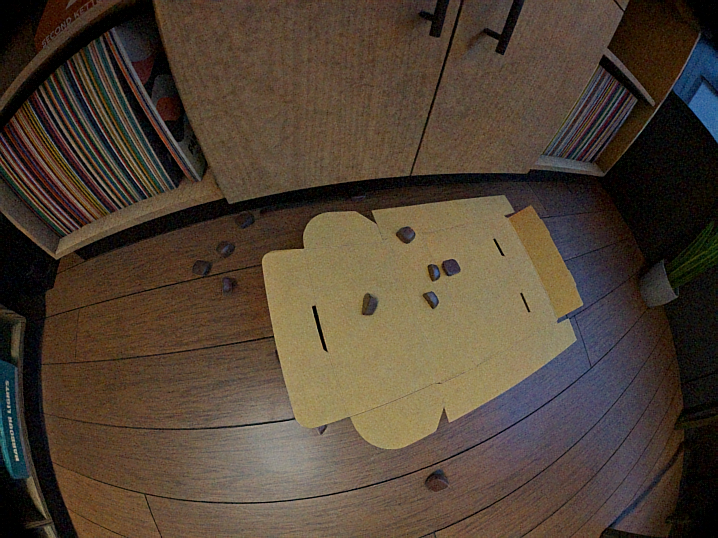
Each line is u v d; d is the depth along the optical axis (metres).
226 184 0.334
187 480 0.256
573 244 0.550
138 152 0.265
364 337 0.361
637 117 0.357
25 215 0.170
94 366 0.302
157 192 0.351
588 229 0.591
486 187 0.594
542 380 0.385
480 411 0.359
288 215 0.495
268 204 0.497
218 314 0.393
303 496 0.279
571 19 0.141
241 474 0.282
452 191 0.569
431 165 0.417
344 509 0.275
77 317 0.334
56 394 0.236
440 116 0.319
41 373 0.238
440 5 0.139
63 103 0.113
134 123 0.222
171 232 0.455
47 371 0.249
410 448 0.328
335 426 0.337
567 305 0.428
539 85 0.267
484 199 0.551
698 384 0.258
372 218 0.509
